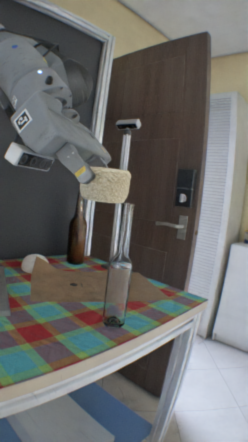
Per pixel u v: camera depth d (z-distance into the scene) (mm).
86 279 795
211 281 1939
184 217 1178
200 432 965
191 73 1143
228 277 1870
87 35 962
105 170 312
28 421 645
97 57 1022
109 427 787
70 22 875
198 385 1358
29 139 262
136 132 1388
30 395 328
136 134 1388
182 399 1230
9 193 857
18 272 768
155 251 1290
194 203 1149
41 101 262
